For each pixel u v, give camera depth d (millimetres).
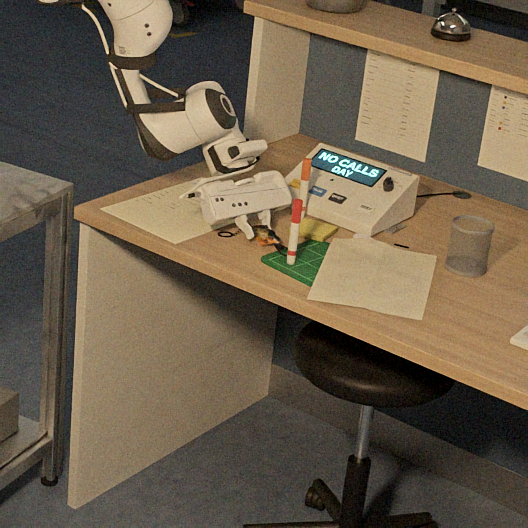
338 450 3310
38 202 2651
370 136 3081
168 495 3062
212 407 3310
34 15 6724
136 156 5043
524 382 2179
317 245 2596
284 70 3061
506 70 2609
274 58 3011
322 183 2765
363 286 2444
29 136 5123
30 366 3532
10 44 6218
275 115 3094
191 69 6147
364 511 3083
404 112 3006
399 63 2976
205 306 3127
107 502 3013
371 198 2708
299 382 3439
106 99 5625
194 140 2500
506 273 2571
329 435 3369
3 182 2716
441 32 2775
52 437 2979
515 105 2834
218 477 3149
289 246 2484
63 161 4918
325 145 2853
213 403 3308
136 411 3041
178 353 3102
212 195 2515
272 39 2979
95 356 2843
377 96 3037
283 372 3463
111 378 2918
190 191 2503
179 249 2519
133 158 5020
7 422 2923
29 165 4847
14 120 5271
